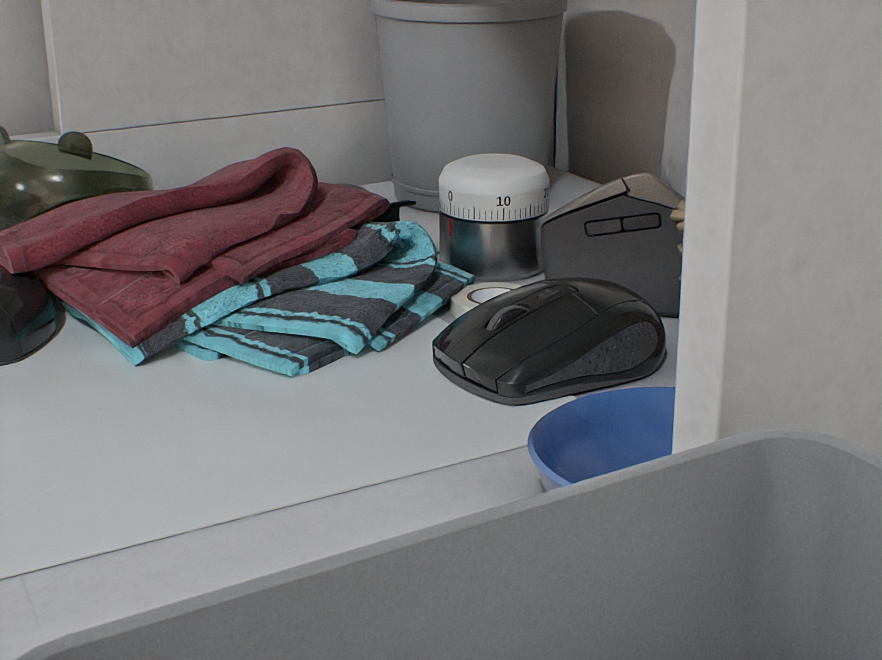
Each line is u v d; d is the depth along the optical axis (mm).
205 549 491
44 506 521
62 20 868
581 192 958
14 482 540
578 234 731
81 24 874
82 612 453
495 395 606
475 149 885
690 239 354
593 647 315
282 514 516
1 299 656
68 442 575
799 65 335
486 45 858
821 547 331
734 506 329
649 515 315
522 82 877
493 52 860
